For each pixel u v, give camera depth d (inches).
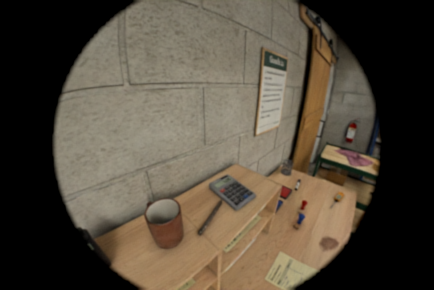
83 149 11.07
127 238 13.02
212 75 18.81
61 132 9.45
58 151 9.52
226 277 18.89
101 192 12.99
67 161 10.26
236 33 19.53
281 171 45.28
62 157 9.87
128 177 14.81
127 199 15.17
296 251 21.99
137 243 12.66
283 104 38.22
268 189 20.39
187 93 16.98
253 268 20.01
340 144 110.16
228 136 24.94
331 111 109.18
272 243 23.82
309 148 74.18
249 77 24.49
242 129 27.42
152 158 16.12
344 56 89.83
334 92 103.70
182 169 19.71
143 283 9.22
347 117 101.54
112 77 11.23
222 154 25.15
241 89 23.85
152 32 12.25
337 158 54.53
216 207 16.76
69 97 9.37
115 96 11.87
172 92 15.63
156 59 13.37
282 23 27.55
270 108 32.34
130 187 15.10
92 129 11.24
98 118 11.37
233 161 28.30
